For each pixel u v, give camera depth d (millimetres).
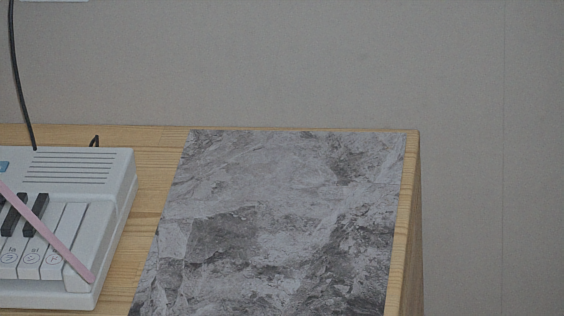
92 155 1520
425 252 1704
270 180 1554
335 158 1579
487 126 1610
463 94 1594
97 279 1409
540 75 1571
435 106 1605
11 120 1679
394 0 1546
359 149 1590
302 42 1584
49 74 1642
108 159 1513
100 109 1657
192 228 1496
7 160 1522
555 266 1693
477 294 1726
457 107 1602
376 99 1609
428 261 1710
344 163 1571
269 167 1573
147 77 1629
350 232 1476
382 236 1468
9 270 1393
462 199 1662
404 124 1621
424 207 1673
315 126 1636
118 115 1659
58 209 1461
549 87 1577
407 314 1490
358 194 1526
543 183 1639
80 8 1595
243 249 1464
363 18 1561
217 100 1634
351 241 1464
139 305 1405
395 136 1606
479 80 1583
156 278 1436
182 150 1612
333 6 1558
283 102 1625
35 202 1455
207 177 1565
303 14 1567
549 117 1595
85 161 1512
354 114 1622
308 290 1408
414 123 1619
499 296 1724
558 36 1545
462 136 1620
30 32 1617
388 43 1573
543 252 1685
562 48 1552
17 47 1629
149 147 1621
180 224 1503
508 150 1622
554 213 1657
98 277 1411
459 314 1744
